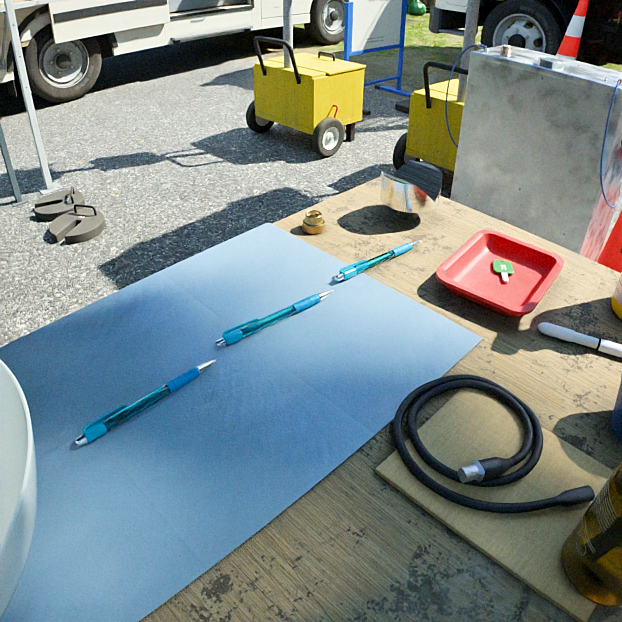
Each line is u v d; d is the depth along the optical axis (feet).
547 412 1.387
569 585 0.968
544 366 1.536
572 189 4.373
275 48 18.047
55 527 1.091
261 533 1.112
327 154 9.277
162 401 1.420
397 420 1.338
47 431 1.318
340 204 2.393
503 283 1.875
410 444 1.293
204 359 1.559
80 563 1.025
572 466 1.218
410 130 8.124
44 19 11.450
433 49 18.365
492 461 1.172
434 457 1.236
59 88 12.558
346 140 10.079
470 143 4.940
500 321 1.714
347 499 1.184
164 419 1.368
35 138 7.823
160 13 13.270
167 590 0.990
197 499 1.173
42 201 7.744
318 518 1.144
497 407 1.387
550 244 2.127
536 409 1.397
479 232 2.053
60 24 11.548
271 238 2.132
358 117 9.714
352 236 2.158
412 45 18.977
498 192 4.951
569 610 0.924
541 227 4.766
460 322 1.710
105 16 12.252
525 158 4.584
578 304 1.788
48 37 11.708
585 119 4.013
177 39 13.940
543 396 1.436
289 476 1.230
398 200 2.146
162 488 1.194
